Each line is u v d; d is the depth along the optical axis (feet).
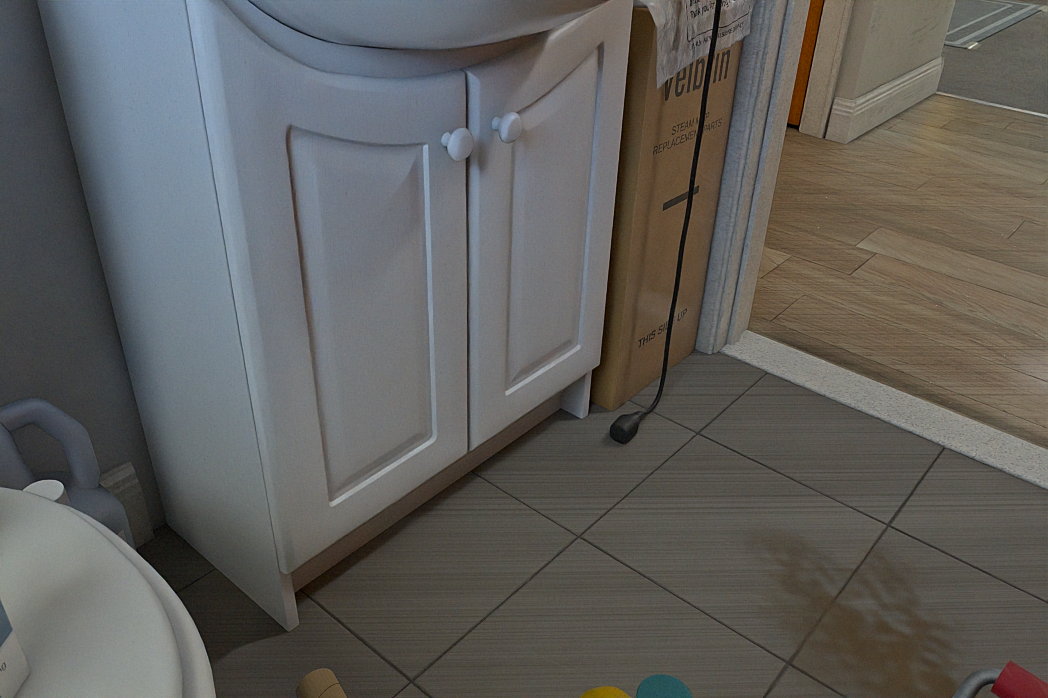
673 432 4.512
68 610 1.675
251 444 2.895
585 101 3.449
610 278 4.286
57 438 2.864
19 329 3.020
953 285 6.026
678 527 3.919
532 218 3.467
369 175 2.722
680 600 3.559
